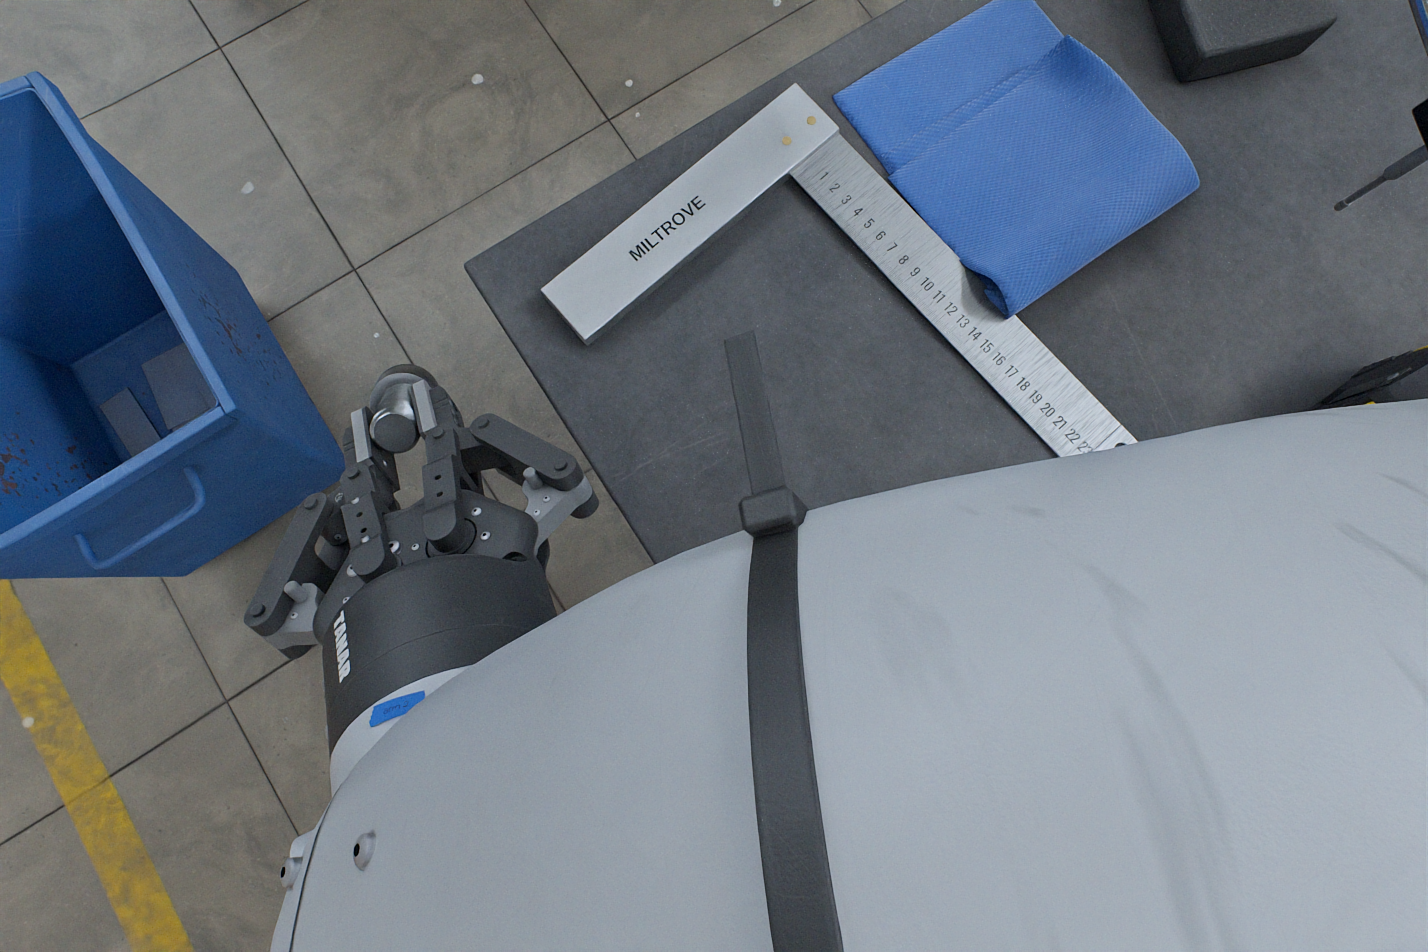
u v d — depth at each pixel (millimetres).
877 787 64
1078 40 524
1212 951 53
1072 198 487
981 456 475
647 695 80
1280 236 500
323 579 319
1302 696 59
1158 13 520
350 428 359
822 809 65
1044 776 60
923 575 74
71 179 1041
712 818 69
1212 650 62
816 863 62
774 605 77
